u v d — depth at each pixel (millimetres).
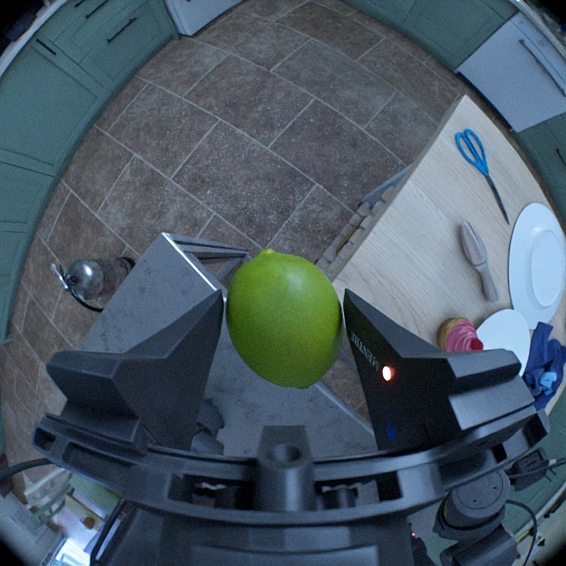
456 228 347
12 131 550
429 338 367
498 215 345
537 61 435
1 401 1334
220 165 1167
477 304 362
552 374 345
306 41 1074
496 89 884
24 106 523
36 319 1239
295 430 54
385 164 1177
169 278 348
